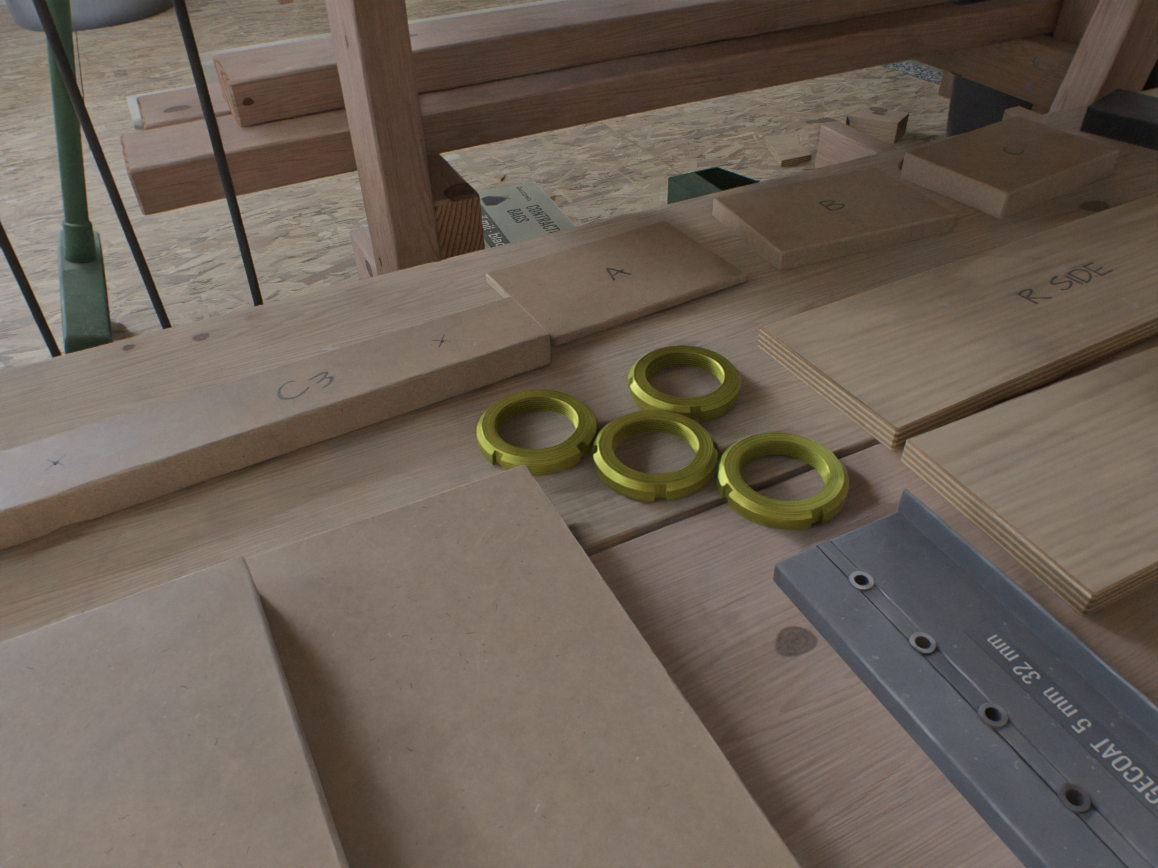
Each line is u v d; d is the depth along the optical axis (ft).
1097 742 0.871
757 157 4.807
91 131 1.738
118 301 3.763
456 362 1.375
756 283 1.666
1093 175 1.974
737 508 1.180
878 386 1.333
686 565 1.117
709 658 1.006
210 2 8.040
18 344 3.517
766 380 1.422
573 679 0.915
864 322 1.474
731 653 1.010
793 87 5.710
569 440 1.272
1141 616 1.033
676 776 0.828
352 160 2.352
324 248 4.092
